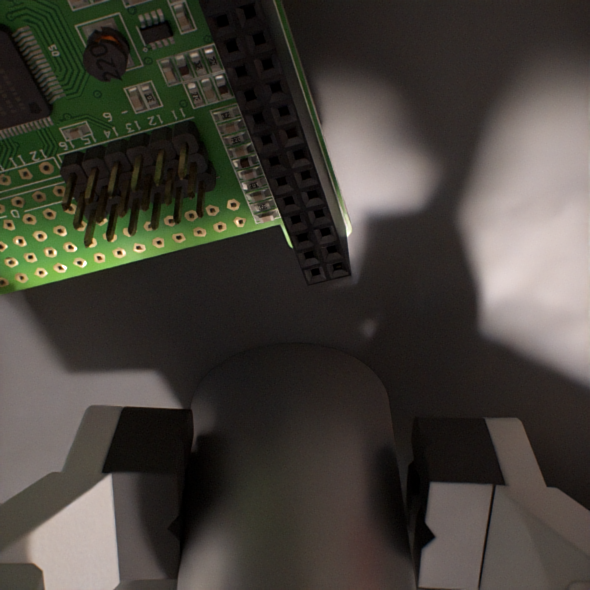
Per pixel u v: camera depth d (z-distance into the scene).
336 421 0.123
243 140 0.096
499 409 0.145
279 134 0.086
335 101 0.106
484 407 0.144
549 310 0.130
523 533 0.108
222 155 0.098
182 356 0.134
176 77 0.091
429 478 0.113
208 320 0.129
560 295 0.128
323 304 0.128
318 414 0.123
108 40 0.085
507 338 0.133
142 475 0.112
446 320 0.131
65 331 0.130
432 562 0.118
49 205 0.101
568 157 0.112
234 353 0.134
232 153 0.097
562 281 0.126
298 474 0.115
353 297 0.127
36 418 0.143
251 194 0.101
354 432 0.123
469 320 0.131
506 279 0.125
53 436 0.146
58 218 0.103
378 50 0.101
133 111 0.094
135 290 0.125
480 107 0.107
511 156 0.112
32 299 0.125
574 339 0.134
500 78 0.104
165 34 0.087
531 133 0.109
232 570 0.107
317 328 0.131
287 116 0.085
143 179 0.096
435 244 0.121
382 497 0.118
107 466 0.113
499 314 0.130
